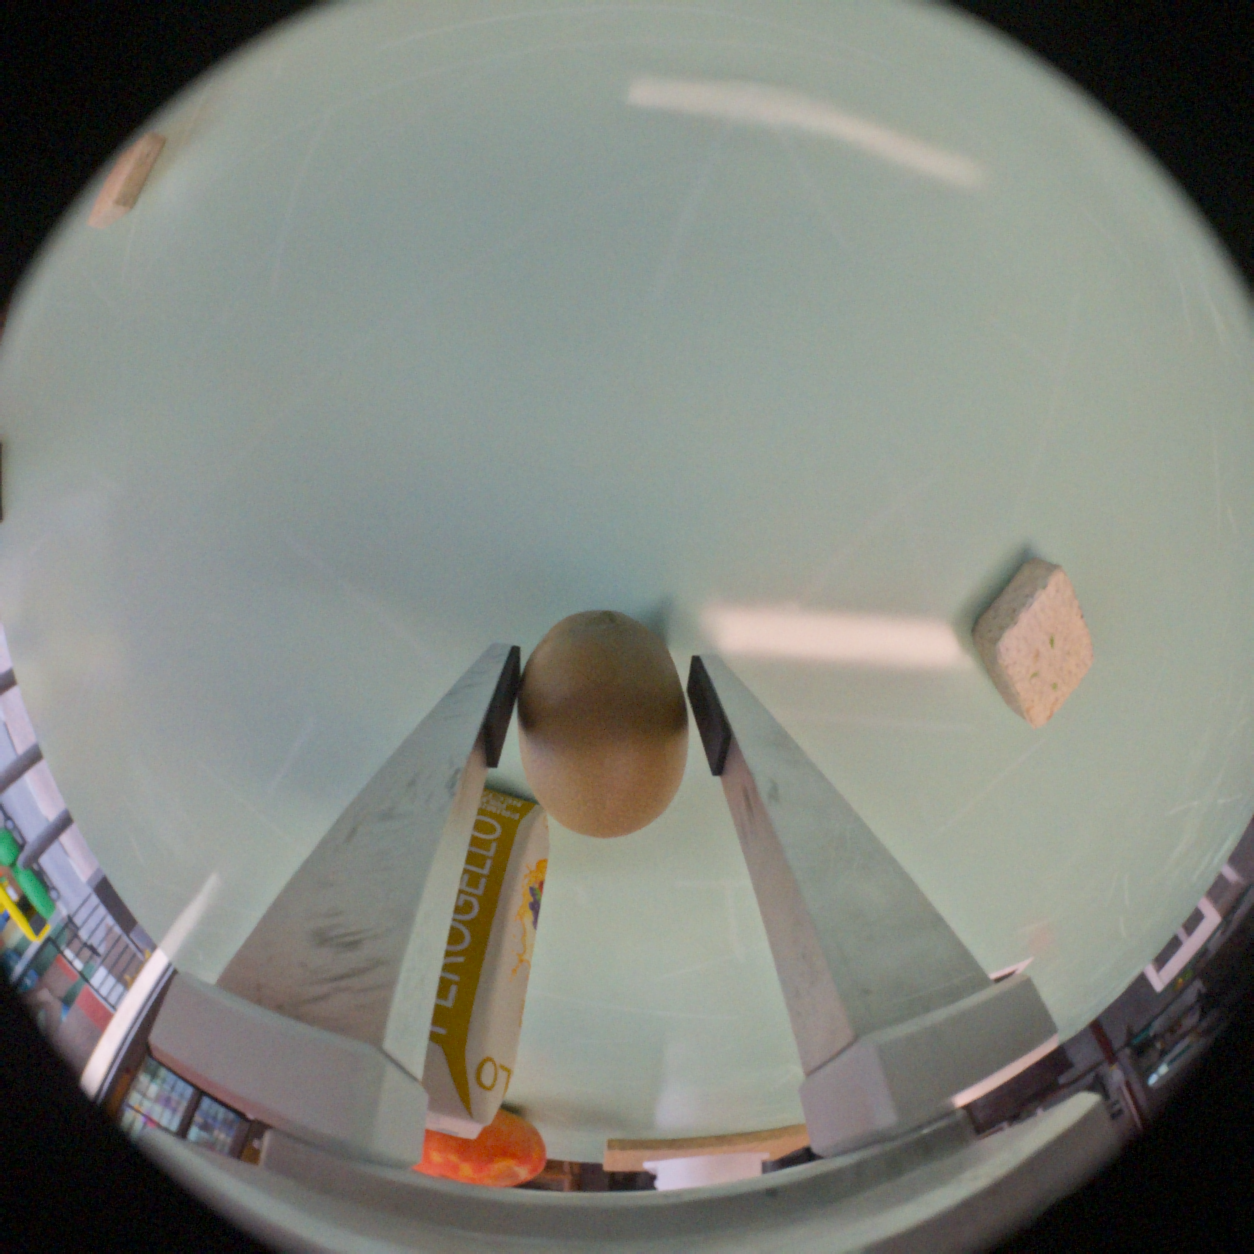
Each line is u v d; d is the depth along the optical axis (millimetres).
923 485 111
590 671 86
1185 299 64
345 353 99
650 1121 307
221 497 111
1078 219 67
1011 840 161
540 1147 258
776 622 125
